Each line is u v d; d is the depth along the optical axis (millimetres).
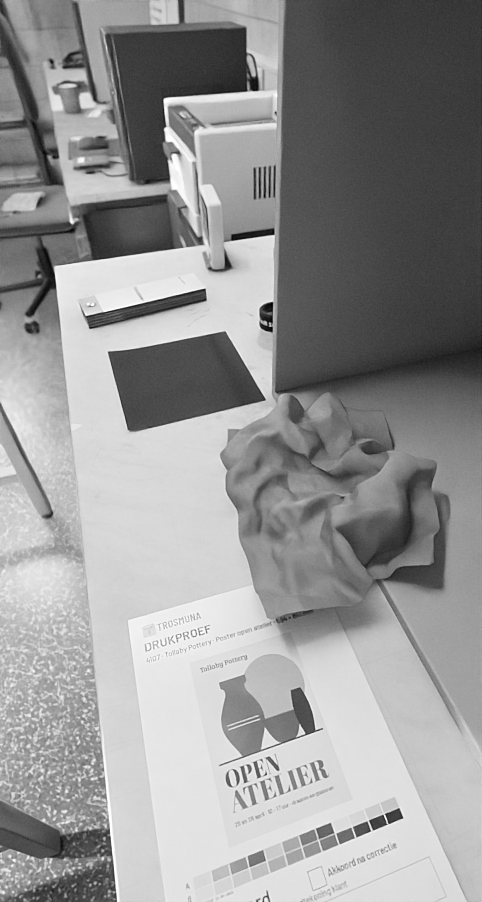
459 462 455
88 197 1474
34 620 1310
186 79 1370
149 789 289
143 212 1649
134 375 569
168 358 594
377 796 286
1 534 1505
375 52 341
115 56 1291
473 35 354
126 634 355
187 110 1264
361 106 362
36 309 2290
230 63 1375
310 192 394
